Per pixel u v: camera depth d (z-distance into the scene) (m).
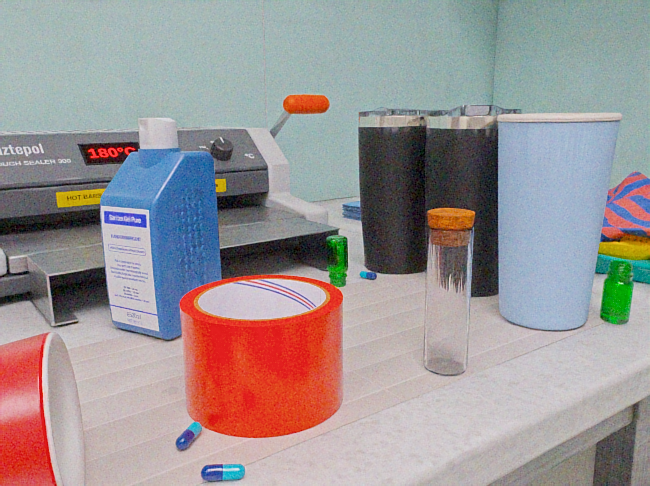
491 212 0.539
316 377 0.333
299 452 0.315
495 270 0.559
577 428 0.381
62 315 0.516
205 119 0.986
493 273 0.559
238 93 1.013
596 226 0.458
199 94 0.972
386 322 0.499
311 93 1.099
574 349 0.444
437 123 0.541
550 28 1.255
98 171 0.669
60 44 0.841
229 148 0.752
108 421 0.348
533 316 0.475
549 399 0.369
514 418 0.347
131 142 0.718
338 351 0.349
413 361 0.423
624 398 0.412
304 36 1.069
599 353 0.436
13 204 0.619
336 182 1.169
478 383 0.391
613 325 0.491
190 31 0.946
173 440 0.327
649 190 0.960
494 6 1.344
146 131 0.460
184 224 0.461
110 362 0.428
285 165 0.804
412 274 0.641
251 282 0.396
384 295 0.571
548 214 0.449
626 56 1.139
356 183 1.200
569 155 0.434
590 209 0.449
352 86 1.151
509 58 1.344
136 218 0.447
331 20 1.097
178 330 0.467
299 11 1.054
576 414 0.377
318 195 1.149
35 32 0.821
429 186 0.563
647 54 1.109
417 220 0.628
